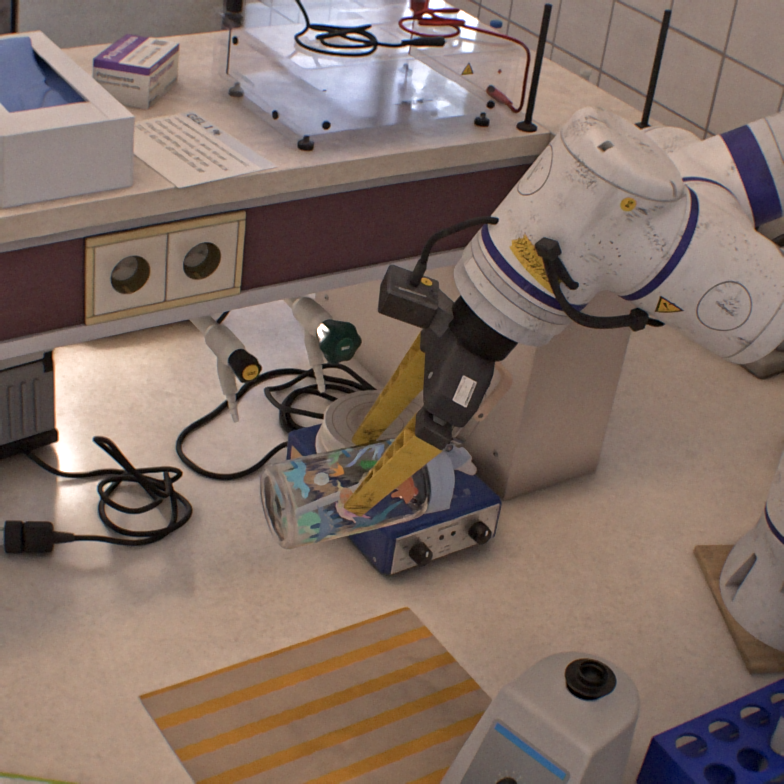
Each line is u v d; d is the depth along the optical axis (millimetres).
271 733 1265
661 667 1406
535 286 1001
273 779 1219
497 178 1402
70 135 1102
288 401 1707
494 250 1009
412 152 1300
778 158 1098
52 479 1540
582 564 1533
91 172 1133
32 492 1516
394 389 1176
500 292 1011
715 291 1002
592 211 961
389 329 1742
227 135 1275
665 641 1440
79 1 3436
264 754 1242
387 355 1761
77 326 1210
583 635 1434
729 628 1466
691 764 1207
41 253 1150
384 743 1273
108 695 1278
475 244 1031
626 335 1572
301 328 1882
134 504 1522
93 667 1306
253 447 1640
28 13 3374
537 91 1482
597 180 950
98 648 1329
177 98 1342
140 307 1235
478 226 1425
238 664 1336
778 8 2194
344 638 1386
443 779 1201
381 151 1287
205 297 1270
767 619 1427
